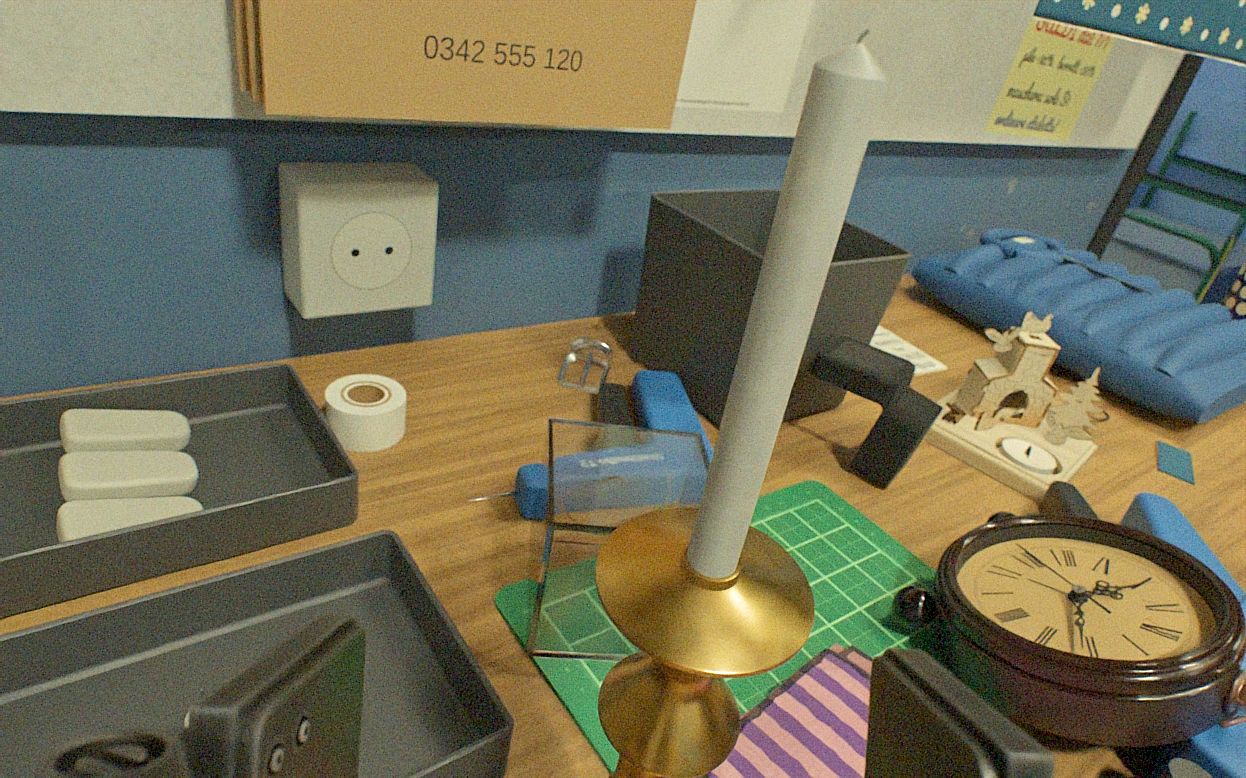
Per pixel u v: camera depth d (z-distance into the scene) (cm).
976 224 97.0
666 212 53.8
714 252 50.7
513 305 61.3
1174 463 62.7
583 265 63.3
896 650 12.0
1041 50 82.0
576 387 55.3
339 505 38.6
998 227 100.7
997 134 85.5
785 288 13.2
